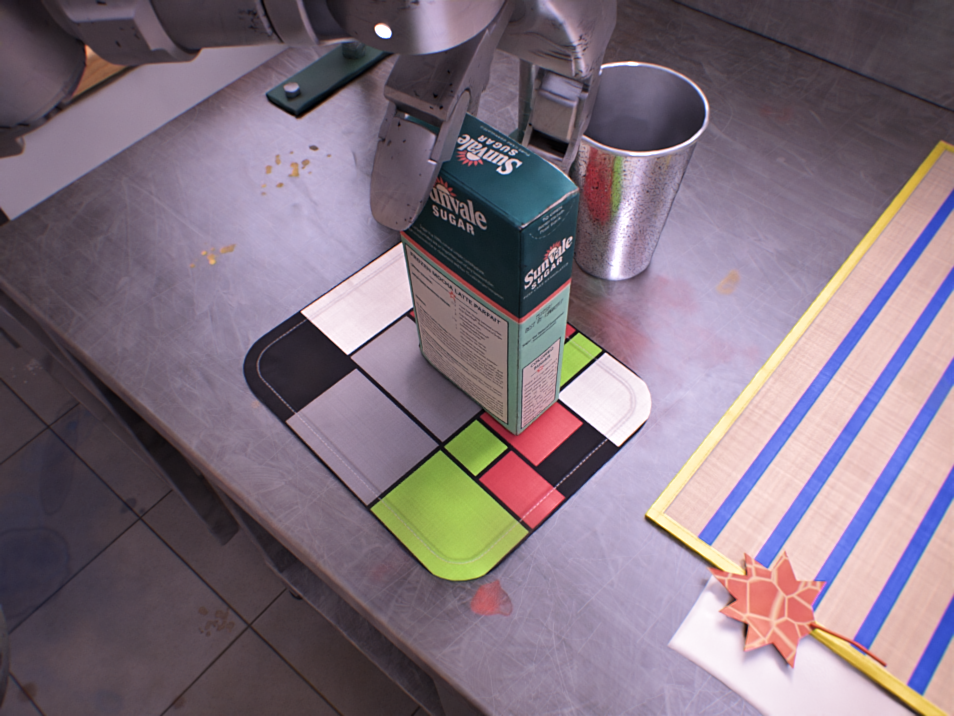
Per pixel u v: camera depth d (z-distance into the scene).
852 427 0.455
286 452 0.458
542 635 0.394
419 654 0.391
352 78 0.669
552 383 0.445
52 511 1.368
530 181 0.328
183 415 0.475
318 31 0.233
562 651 0.389
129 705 1.178
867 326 0.498
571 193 0.326
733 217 0.562
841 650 0.383
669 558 0.416
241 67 0.832
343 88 0.661
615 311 0.514
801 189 0.577
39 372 1.543
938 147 0.596
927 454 0.444
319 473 0.450
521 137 0.595
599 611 0.400
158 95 0.771
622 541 0.422
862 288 0.516
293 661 1.212
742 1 0.681
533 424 0.463
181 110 0.801
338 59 0.675
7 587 1.289
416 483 0.442
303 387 0.482
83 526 1.350
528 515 0.430
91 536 1.339
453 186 0.331
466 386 0.459
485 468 0.447
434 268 0.394
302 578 1.144
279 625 1.245
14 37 0.208
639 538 0.423
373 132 0.626
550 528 0.427
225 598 1.271
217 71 0.810
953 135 0.609
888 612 0.393
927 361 0.481
